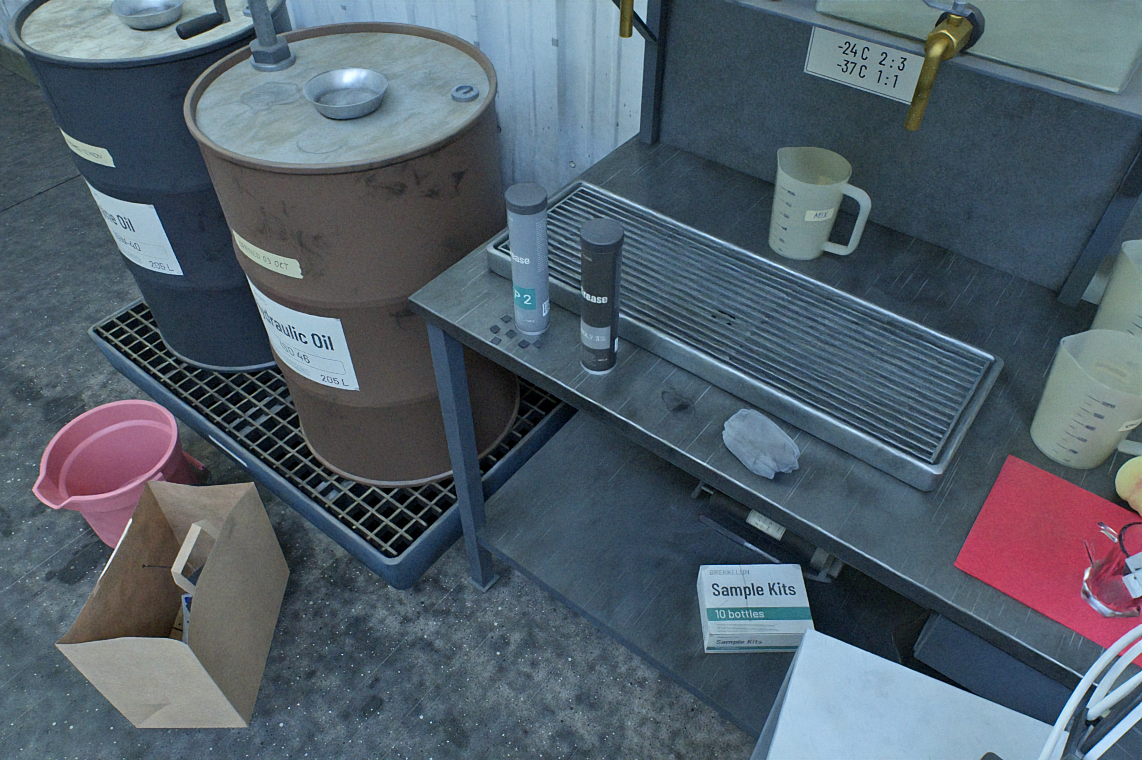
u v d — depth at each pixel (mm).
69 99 1682
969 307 1293
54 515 2084
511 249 1147
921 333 1190
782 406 1108
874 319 1238
